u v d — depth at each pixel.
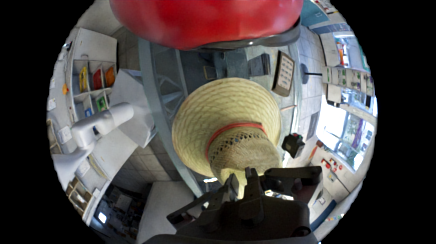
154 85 0.224
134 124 0.399
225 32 0.065
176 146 0.272
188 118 0.237
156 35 0.067
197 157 0.262
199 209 0.063
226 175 0.140
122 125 0.392
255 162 0.138
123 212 1.326
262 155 0.149
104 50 0.462
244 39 0.078
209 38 0.076
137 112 0.381
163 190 1.422
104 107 0.668
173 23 0.050
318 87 1.246
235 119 0.222
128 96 0.350
